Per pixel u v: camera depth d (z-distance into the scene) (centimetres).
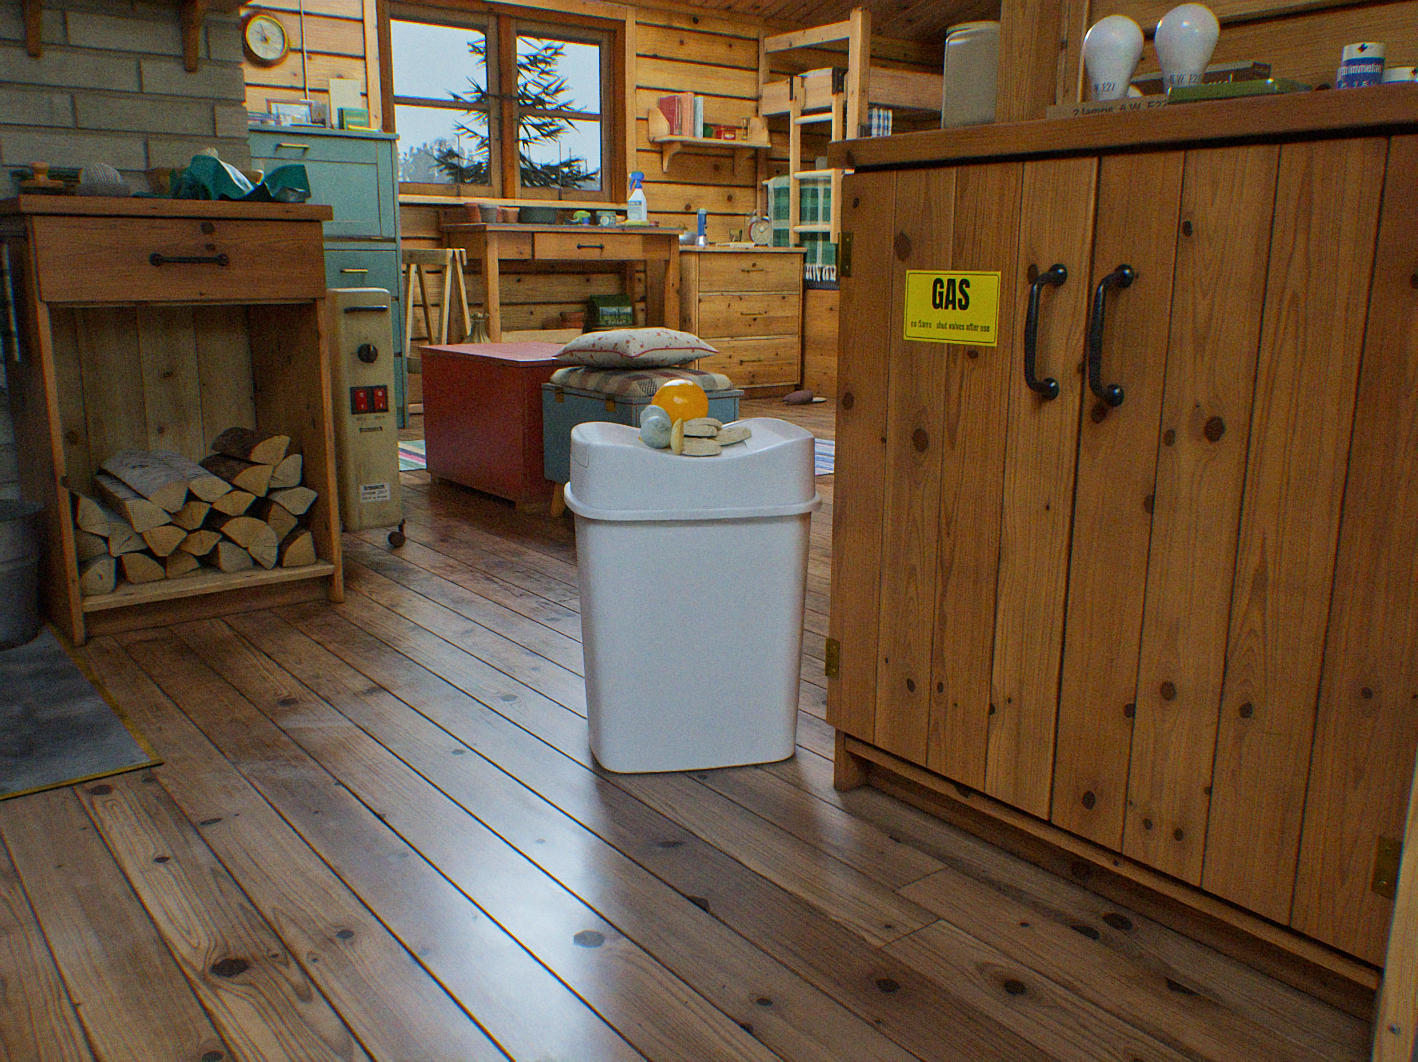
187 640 216.0
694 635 157.1
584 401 298.2
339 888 131.7
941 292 129.3
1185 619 111.5
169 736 173.0
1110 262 112.8
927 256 130.3
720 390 296.8
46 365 201.0
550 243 502.2
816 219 583.5
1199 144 107.5
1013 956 119.6
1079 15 161.5
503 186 537.5
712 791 156.1
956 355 128.9
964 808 145.5
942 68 683.3
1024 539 124.9
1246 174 101.5
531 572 264.0
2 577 205.3
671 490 151.2
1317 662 102.2
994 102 182.0
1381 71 108.0
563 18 535.4
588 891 131.4
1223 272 104.2
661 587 154.6
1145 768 117.0
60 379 239.5
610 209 556.1
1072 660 122.2
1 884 132.0
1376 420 95.9
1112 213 112.0
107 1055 103.9
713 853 139.9
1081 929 124.5
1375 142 93.2
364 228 457.2
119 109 238.2
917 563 137.4
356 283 459.6
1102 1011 110.9
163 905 128.0
